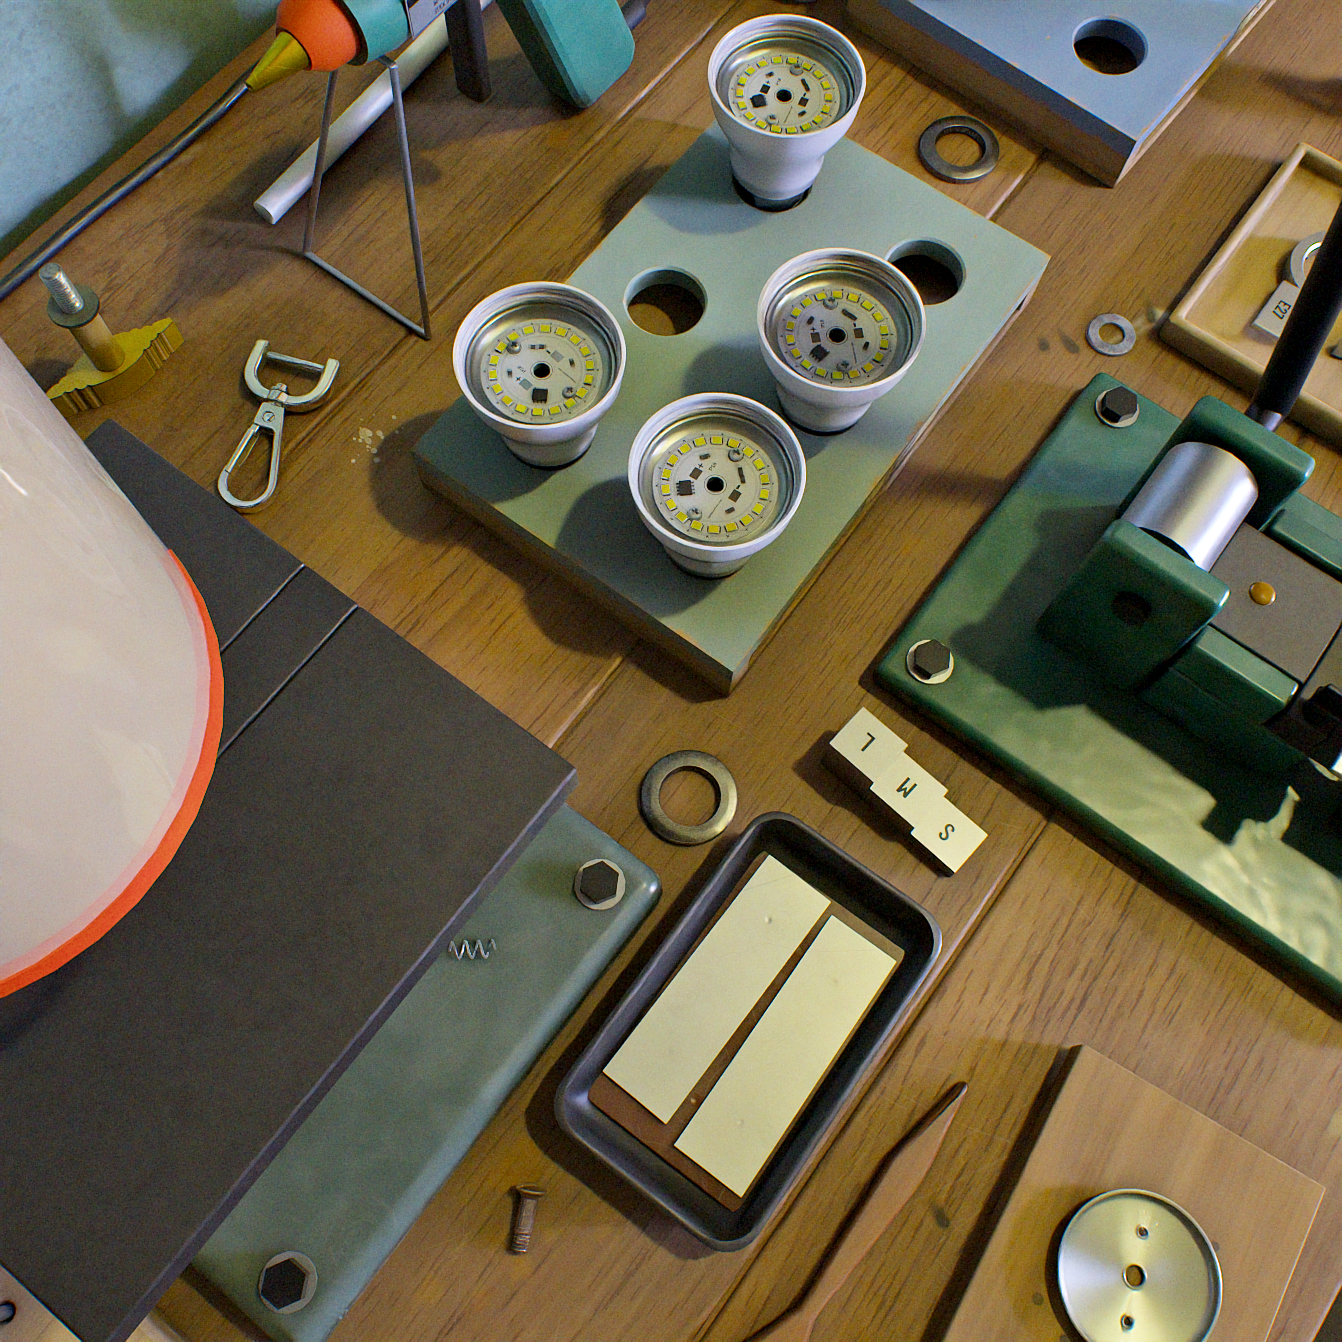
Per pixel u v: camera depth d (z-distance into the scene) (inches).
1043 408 20.46
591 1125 16.31
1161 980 17.43
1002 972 17.42
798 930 17.19
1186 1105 16.44
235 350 20.45
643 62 22.67
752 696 18.68
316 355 20.45
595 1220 16.23
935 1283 16.08
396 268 21.06
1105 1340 15.43
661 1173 16.21
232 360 20.38
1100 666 18.01
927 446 20.17
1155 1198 15.92
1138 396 19.94
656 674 18.76
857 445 18.84
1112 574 16.10
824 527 18.37
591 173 21.81
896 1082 16.89
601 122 22.19
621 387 19.07
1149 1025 17.22
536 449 17.70
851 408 17.68
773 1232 16.29
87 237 21.11
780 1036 16.71
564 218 21.48
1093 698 18.21
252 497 19.60
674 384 19.11
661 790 18.16
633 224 20.08
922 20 21.91
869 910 17.40
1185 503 16.00
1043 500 19.27
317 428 20.09
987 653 18.41
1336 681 16.35
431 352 20.53
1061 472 19.44
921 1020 17.18
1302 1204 16.06
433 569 19.24
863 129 22.28
